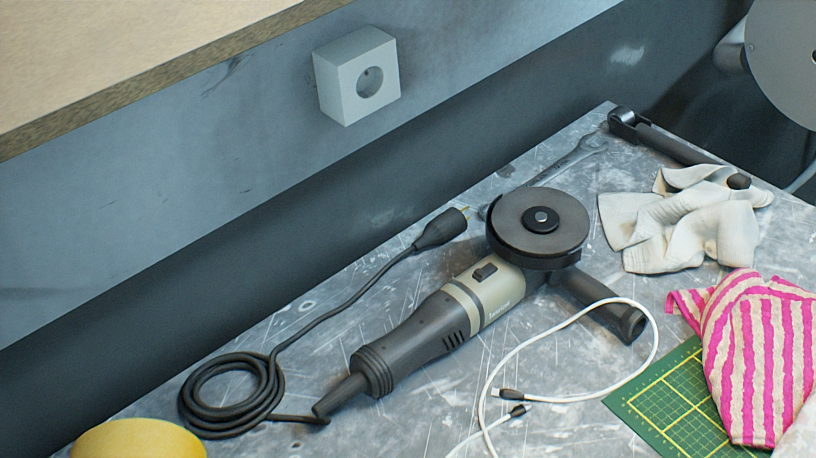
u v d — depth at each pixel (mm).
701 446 1063
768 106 2065
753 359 1104
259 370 1137
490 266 1182
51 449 1099
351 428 1090
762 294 1174
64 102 606
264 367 1140
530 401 1115
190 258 1129
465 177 1431
